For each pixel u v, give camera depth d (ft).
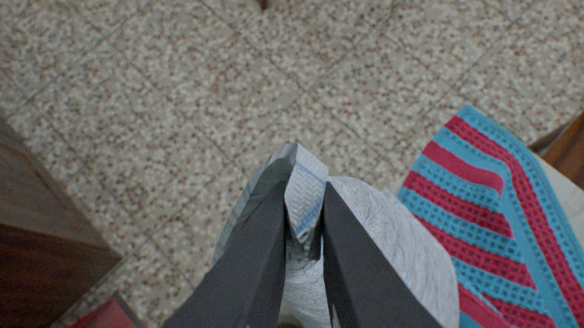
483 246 1.474
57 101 4.582
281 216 0.270
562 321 1.414
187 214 4.107
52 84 4.653
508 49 4.463
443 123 4.247
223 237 0.576
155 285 3.915
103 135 4.423
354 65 4.509
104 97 4.563
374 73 4.465
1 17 4.982
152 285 3.916
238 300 0.205
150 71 4.631
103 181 4.263
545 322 1.373
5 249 2.605
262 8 4.774
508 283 1.415
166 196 4.176
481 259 1.468
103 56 4.726
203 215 4.095
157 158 4.307
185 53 4.677
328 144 4.248
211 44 4.694
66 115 4.522
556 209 1.530
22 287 3.047
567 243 1.491
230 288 0.213
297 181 0.276
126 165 4.303
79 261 3.417
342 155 4.204
